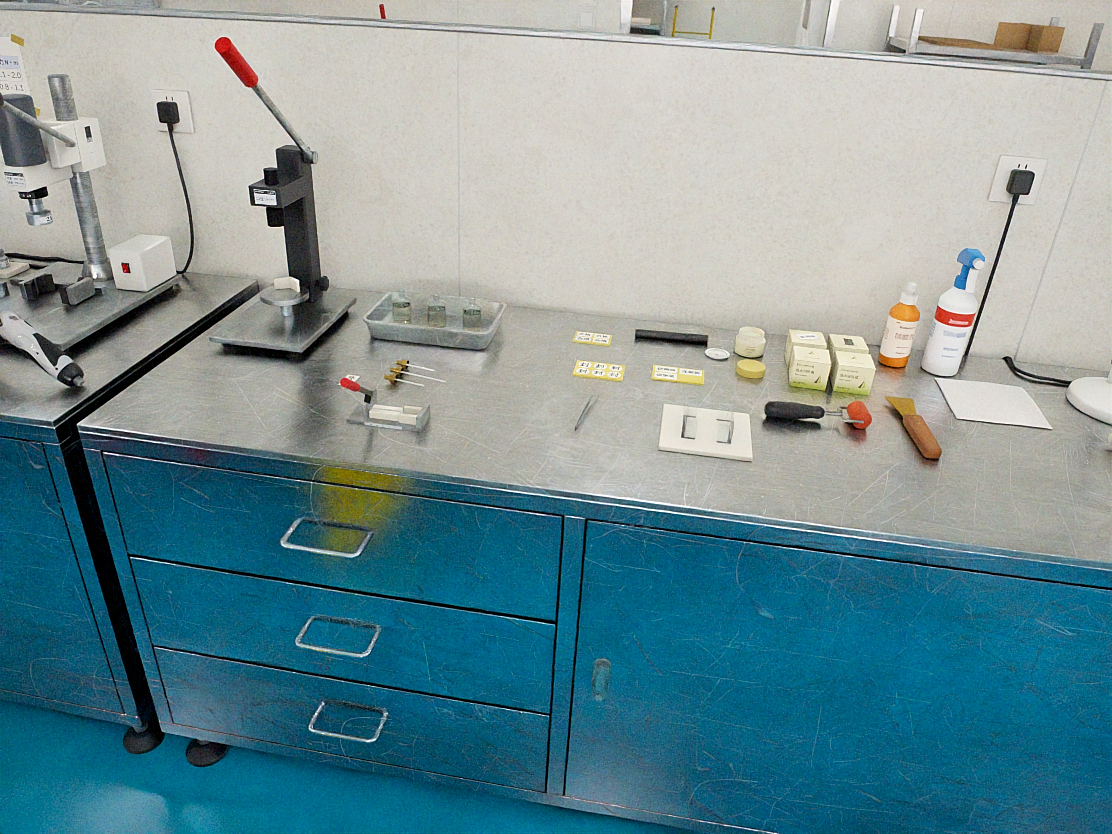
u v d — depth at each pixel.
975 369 1.560
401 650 1.338
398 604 1.290
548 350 1.541
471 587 1.247
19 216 1.862
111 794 1.542
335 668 1.385
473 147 1.619
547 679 1.314
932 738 1.240
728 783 1.360
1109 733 1.180
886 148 1.494
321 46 1.574
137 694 1.533
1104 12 3.550
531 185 1.636
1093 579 1.063
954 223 1.535
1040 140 1.443
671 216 1.619
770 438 1.289
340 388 1.368
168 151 1.728
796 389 1.446
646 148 1.565
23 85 1.708
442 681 1.356
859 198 1.543
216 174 1.735
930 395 1.451
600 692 1.302
